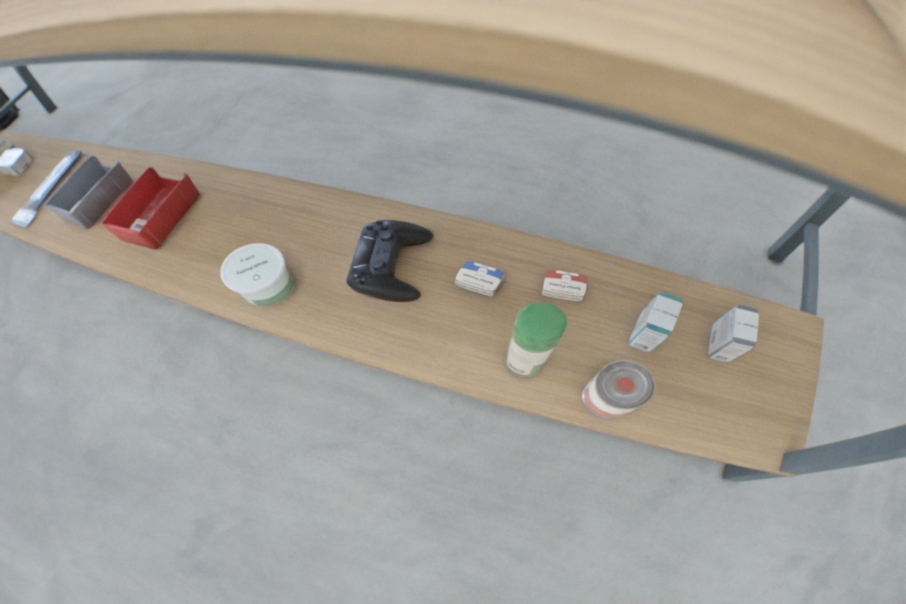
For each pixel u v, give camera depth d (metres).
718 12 0.131
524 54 0.127
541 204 1.129
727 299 0.791
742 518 0.795
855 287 1.024
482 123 1.259
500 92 0.192
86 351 0.966
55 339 0.979
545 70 0.130
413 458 0.870
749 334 0.666
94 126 1.339
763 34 0.126
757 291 1.021
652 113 0.133
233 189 0.913
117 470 0.843
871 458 0.463
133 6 0.146
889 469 0.811
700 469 0.846
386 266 0.764
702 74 0.113
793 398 0.706
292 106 1.314
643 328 0.683
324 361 0.958
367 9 0.127
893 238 1.097
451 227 0.860
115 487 0.825
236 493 0.833
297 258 0.835
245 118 1.299
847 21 0.142
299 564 0.773
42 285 1.050
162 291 0.809
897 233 1.106
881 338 0.959
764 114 0.116
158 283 0.817
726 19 0.129
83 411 0.899
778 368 0.731
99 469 0.841
